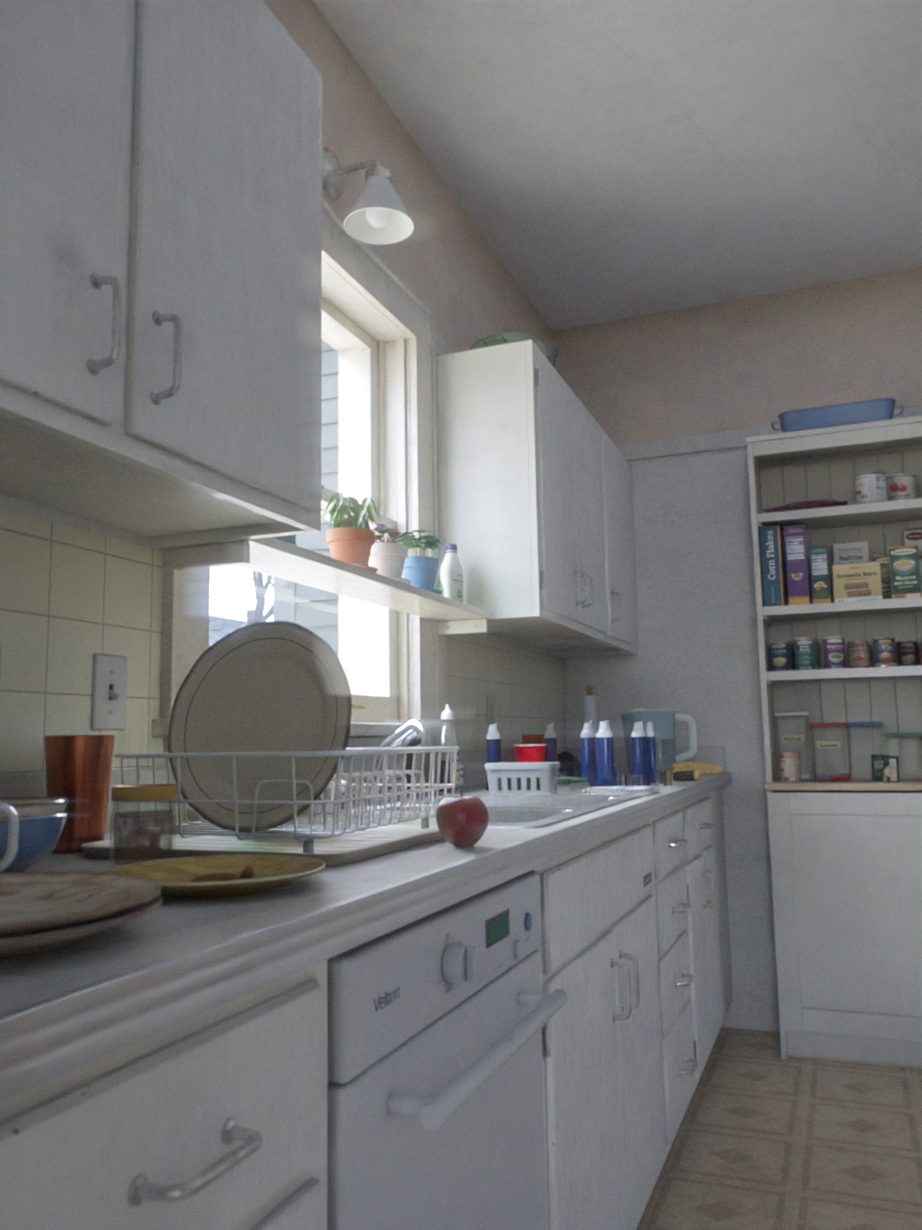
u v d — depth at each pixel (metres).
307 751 1.101
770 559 3.387
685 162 2.879
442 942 1.053
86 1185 0.557
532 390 2.611
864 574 3.258
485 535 2.613
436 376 2.724
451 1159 1.049
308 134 1.491
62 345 0.978
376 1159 0.890
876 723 3.303
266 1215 0.738
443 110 2.623
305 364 1.438
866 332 3.593
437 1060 1.031
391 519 2.544
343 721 1.167
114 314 1.008
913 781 3.157
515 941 1.272
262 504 1.327
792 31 2.350
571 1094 1.478
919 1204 2.160
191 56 1.217
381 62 2.433
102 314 1.036
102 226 1.044
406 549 2.163
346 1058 0.845
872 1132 2.554
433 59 2.426
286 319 1.395
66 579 1.390
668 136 2.753
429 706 2.550
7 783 1.253
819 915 3.142
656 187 3.007
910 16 2.307
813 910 3.150
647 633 3.766
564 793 2.391
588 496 3.082
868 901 3.094
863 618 3.472
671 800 2.342
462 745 2.788
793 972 3.143
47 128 0.977
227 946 0.658
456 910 1.099
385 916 0.882
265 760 1.206
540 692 3.543
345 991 0.852
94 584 1.442
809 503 3.378
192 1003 0.620
